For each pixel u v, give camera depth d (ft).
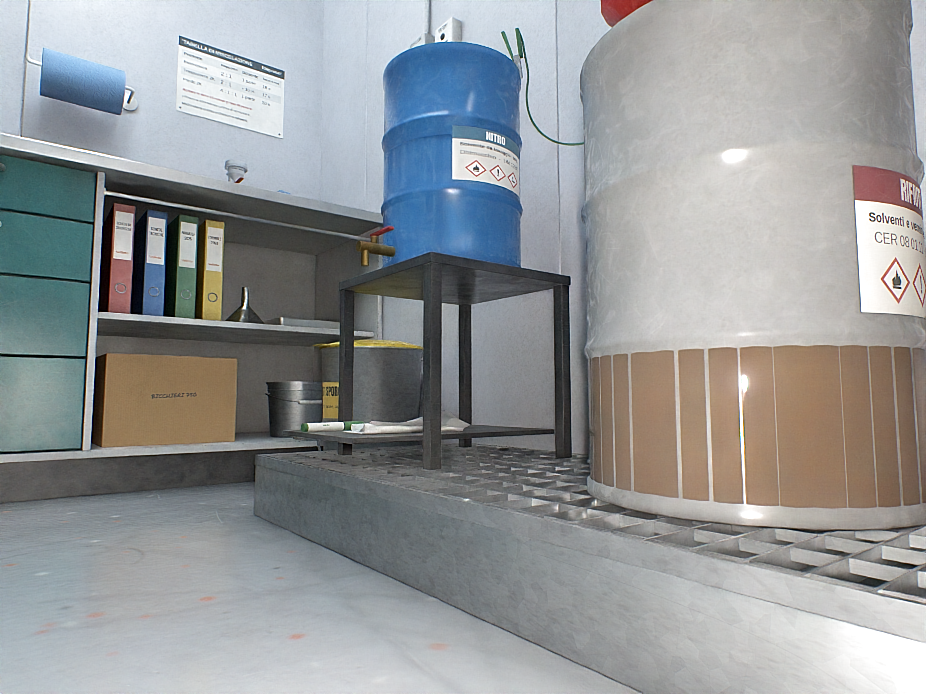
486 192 3.967
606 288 2.413
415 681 1.788
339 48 8.363
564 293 4.231
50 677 1.813
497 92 4.101
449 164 3.942
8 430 4.788
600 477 2.430
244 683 1.775
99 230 5.276
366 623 2.247
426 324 3.549
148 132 7.309
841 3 2.040
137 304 5.863
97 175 5.299
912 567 2.820
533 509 2.307
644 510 2.156
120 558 3.153
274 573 2.885
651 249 2.204
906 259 2.034
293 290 8.193
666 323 2.142
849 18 2.039
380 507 2.918
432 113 3.977
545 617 2.020
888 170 2.029
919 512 1.934
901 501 1.922
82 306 5.153
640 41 2.292
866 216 1.982
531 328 5.020
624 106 2.345
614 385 2.338
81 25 6.953
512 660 1.931
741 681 1.488
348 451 4.357
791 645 1.400
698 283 2.075
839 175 1.983
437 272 3.570
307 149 8.566
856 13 2.049
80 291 5.152
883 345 1.955
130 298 5.562
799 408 1.924
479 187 3.954
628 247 2.294
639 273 2.243
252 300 7.843
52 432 4.963
